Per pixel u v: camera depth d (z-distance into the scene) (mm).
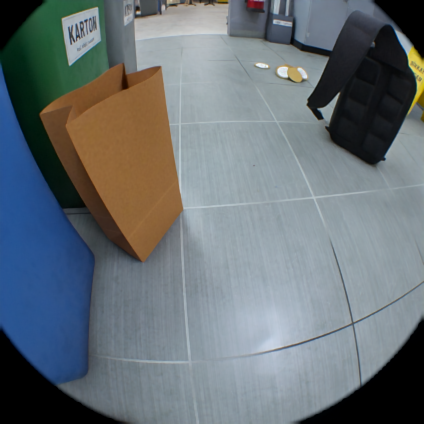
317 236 482
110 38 539
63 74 283
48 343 193
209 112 798
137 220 372
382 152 579
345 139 661
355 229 489
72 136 198
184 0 6017
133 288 406
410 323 295
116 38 550
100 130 229
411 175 625
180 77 1018
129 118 257
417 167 660
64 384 238
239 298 399
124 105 239
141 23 2634
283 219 514
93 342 321
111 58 599
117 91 321
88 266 394
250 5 1363
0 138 156
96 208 370
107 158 258
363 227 491
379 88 464
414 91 375
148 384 278
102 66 470
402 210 520
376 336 304
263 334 349
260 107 832
